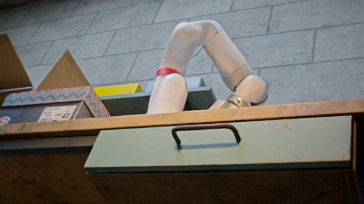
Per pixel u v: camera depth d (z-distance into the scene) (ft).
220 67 4.596
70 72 5.123
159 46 7.571
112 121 3.355
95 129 3.377
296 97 5.784
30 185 4.235
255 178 2.749
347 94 5.527
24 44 9.304
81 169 3.815
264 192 2.828
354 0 6.664
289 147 2.663
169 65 4.768
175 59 4.716
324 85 5.755
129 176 3.062
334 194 2.679
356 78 5.647
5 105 4.139
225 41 4.626
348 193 2.642
